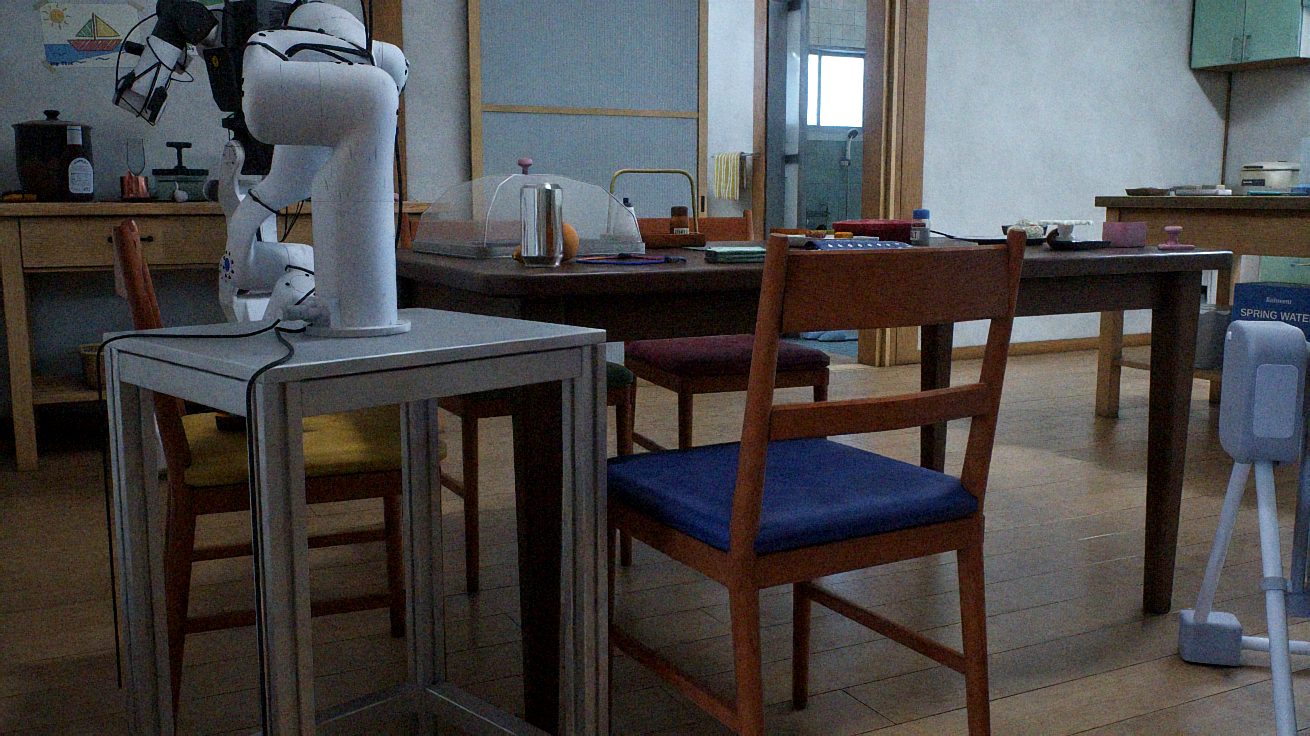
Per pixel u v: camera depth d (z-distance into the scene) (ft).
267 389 3.644
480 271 5.534
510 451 12.912
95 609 7.998
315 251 4.464
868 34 18.802
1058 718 6.338
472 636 7.511
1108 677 6.875
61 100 13.480
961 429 14.117
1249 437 5.644
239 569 8.850
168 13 10.646
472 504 8.244
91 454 12.763
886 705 6.496
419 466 5.504
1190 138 21.890
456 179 15.688
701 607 8.040
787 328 4.364
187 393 4.051
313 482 5.920
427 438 5.543
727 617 7.850
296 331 4.433
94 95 13.625
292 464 3.731
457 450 12.962
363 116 4.344
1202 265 7.369
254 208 5.616
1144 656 7.185
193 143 14.169
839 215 28.496
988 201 19.887
